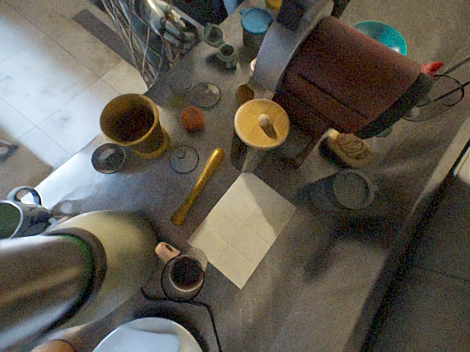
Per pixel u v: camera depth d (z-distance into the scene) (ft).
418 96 0.836
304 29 0.857
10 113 4.603
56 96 4.776
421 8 2.118
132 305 1.299
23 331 0.595
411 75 0.829
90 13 5.516
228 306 1.321
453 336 0.715
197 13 3.524
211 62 1.856
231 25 1.987
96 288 0.858
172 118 1.680
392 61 0.843
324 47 0.882
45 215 1.299
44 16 5.368
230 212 1.488
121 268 0.971
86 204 1.459
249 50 1.914
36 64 4.979
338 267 1.216
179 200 1.496
